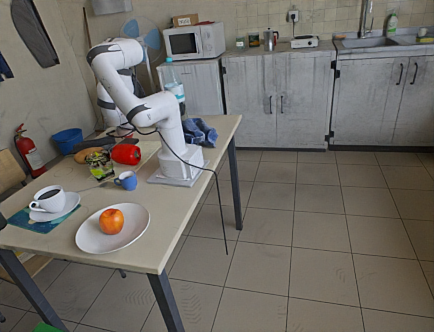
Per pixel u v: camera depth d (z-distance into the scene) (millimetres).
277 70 2236
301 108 2351
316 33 2549
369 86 2150
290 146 2549
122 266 674
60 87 3099
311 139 2470
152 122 829
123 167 1086
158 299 789
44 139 2930
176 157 930
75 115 3325
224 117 1450
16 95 2618
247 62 2266
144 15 2852
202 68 2341
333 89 2282
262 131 2547
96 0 2743
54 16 2981
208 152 1126
